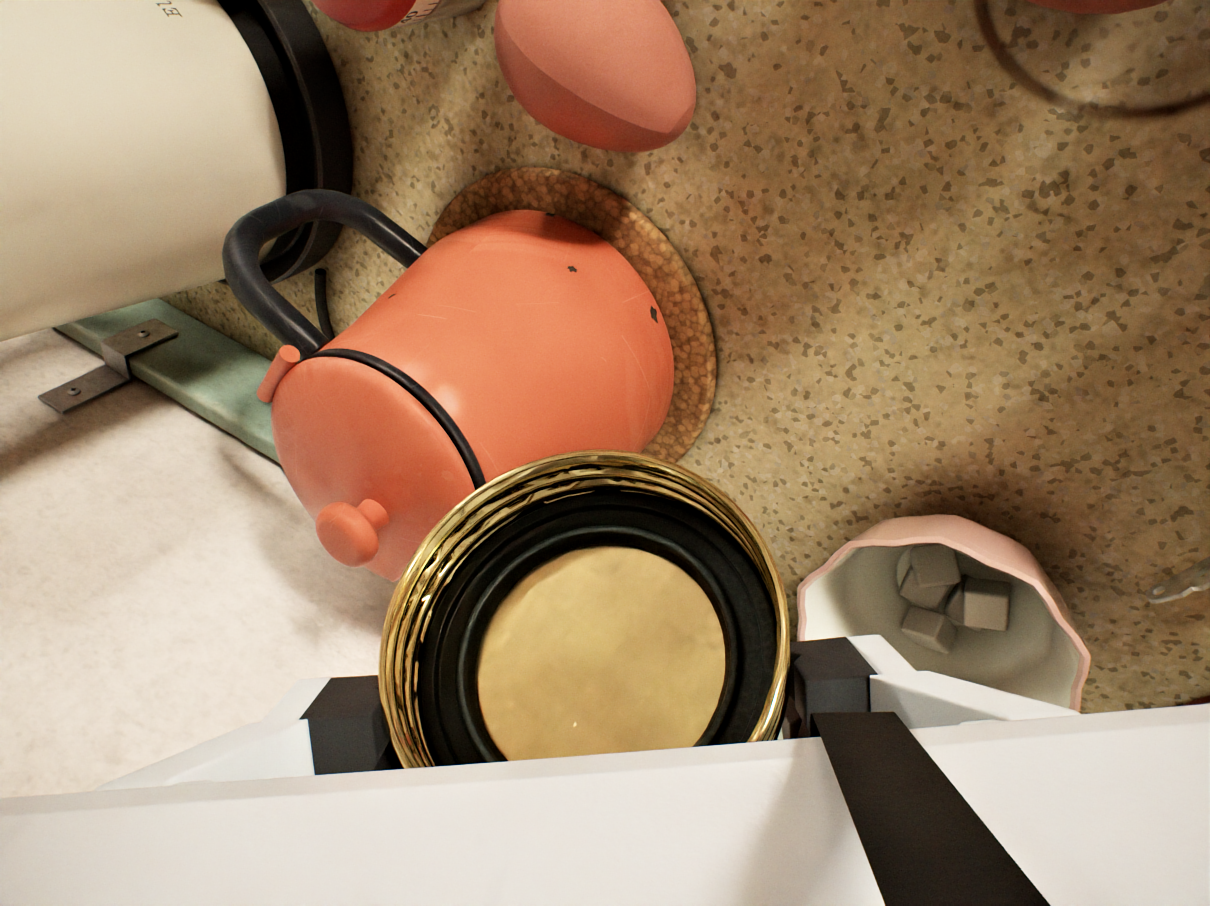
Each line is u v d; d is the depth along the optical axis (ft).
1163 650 1.095
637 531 0.424
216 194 1.224
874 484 1.191
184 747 1.163
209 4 1.197
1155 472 0.992
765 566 0.365
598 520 0.435
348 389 0.940
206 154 1.185
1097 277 0.922
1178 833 0.185
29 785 1.086
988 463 1.091
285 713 0.359
